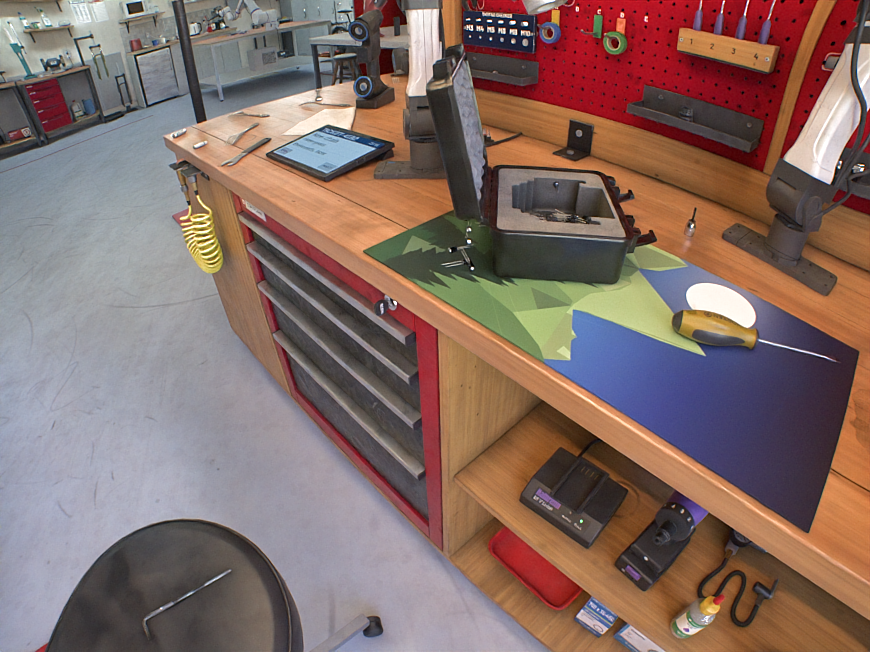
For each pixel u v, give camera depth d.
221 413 1.561
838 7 0.499
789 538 0.310
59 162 4.469
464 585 1.101
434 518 1.011
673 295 0.559
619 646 0.870
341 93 1.501
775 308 0.533
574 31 0.829
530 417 0.941
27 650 0.908
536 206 0.710
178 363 1.761
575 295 0.563
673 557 0.646
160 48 6.231
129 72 6.193
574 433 0.904
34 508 1.216
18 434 1.453
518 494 0.807
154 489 1.313
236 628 0.505
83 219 2.997
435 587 1.100
